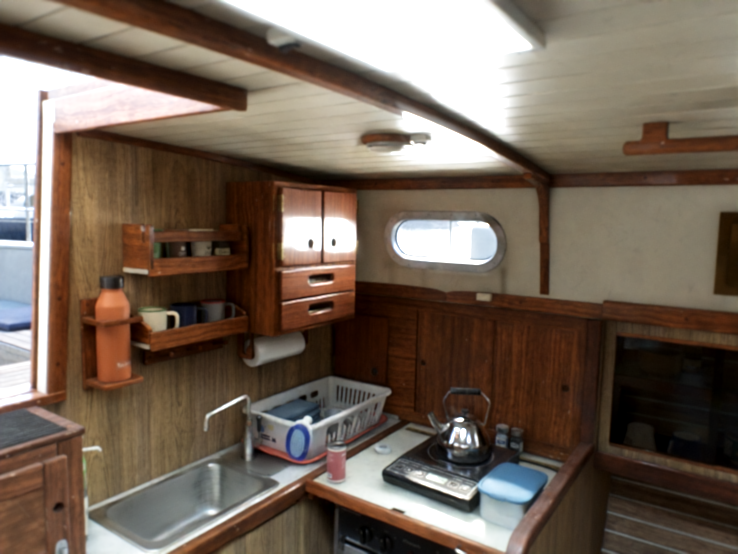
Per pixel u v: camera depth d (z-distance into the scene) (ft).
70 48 2.255
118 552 4.163
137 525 5.010
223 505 5.622
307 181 6.835
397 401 7.047
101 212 4.692
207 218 5.623
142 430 5.183
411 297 6.650
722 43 2.100
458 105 3.230
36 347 4.530
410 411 6.945
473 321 6.383
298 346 6.383
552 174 5.411
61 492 3.740
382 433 6.525
